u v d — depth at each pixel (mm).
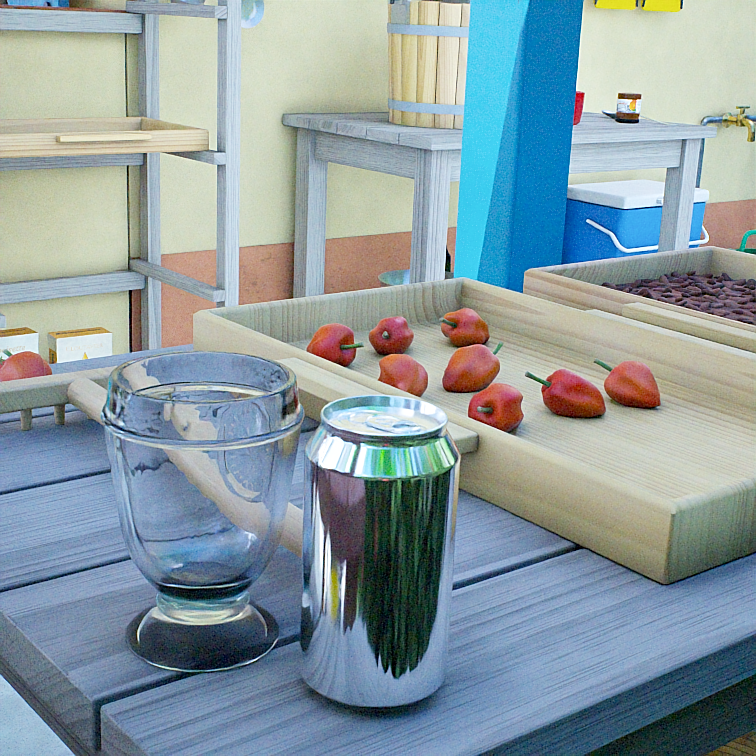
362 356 1052
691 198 3441
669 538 661
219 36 2631
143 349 3110
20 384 849
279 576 660
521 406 937
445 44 2947
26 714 1864
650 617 634
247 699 543
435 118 3007
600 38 3882
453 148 2825
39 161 2809
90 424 881
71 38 2835
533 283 1249
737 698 713
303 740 515
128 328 3108
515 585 663
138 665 566
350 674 524
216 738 513
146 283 3047
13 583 641
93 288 2969
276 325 1070
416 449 504
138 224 3053
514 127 1745
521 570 681
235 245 2747
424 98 3000
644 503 671
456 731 526
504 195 1778
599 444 861
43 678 579
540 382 918
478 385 962
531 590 658
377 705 527
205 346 1019
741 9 4268
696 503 669
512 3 1712
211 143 3123
